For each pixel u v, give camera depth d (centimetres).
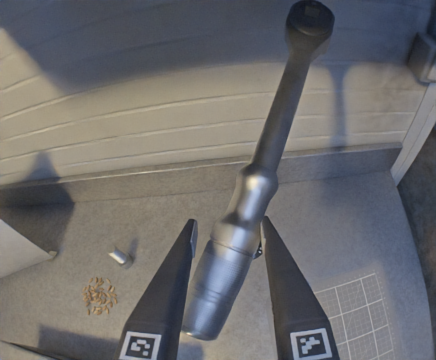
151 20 27.5
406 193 136.7
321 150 46.6
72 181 49.8
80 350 37.4
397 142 45.5
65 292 44.3
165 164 48.9
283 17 27.6
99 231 51.6
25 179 51.1
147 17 27.1
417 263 38.8
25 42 26.6
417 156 150.1
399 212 45.4
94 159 47.1
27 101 34.6
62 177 50.5
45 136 41.2
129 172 48.9
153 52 31.1
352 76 34.2
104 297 43.5
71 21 25.9
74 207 55.6
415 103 37.4
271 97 37.7
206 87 36.1
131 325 8.4
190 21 28.0
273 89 36.6
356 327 35.0
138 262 47.1
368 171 50.9
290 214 49.1
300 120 41.5
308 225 47.3
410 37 27.3
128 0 25.0
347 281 40.0
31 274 46.8
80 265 47.6
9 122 37.4
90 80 33.5
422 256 113.2
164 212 52.5
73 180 49.7
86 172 50.1
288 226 47.8
